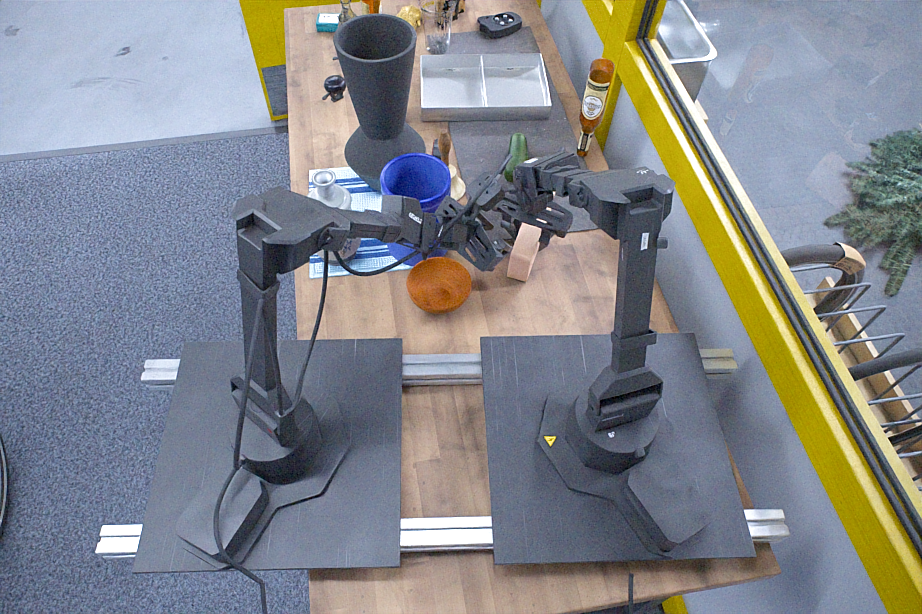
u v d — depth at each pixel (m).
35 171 2.523
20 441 1.906
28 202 2.432
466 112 1.473
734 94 2.812
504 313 1.203
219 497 0.886
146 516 0.946
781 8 3.181
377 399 1.053
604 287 1.238
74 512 1.791
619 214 0.744
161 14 3.118
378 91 1.139
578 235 1.309
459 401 1.103
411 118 1.503
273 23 2.343
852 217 2.388
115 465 1.867
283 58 2.465
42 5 3.149
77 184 2.486
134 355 2.069
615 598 0.932
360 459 0.996
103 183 2.489
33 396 1.987
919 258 2.312
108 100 2.762
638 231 0.743
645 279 0.786
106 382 2.015
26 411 1.959
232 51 2.958
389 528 0.939
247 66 2.897
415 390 1.114
